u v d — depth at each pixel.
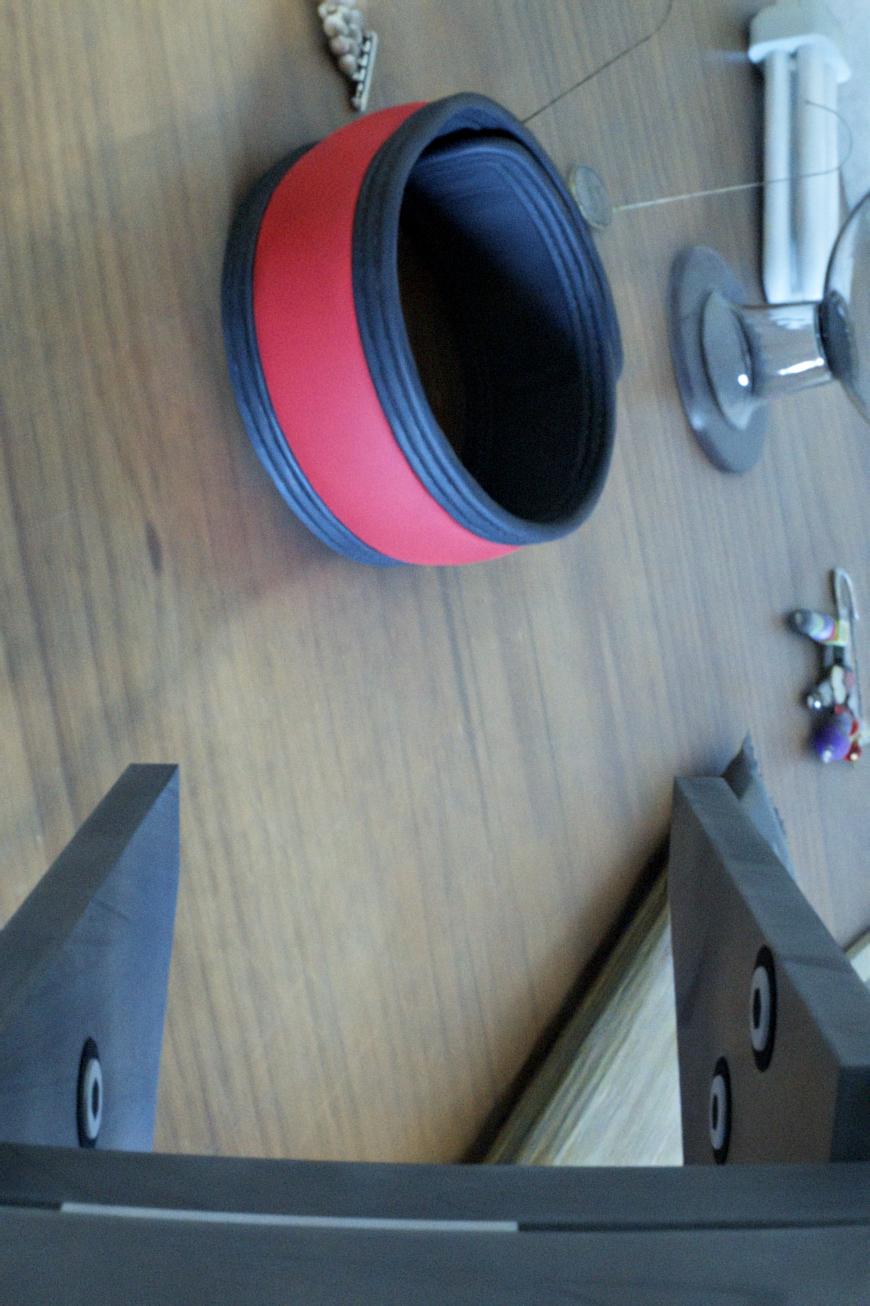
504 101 0.480
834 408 0.703
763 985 0.115
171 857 0.161
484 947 0.418
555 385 0.428
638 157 0.558
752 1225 0.088
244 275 0.355
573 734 0.469
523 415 0.431
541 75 0.503
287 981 0.350
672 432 0.552
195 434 0.345
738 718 0.572
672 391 0.556
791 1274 0.075
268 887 0.349
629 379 0.528
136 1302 0.071
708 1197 0.090
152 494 0.332
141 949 0.144
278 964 0.348
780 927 0.120
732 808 0.154
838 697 0.646
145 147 0.340
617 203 0.538
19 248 0.306
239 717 0.347
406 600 0.405
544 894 0.446
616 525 0.508
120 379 0.327
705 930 0.144
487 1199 0.090
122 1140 0.134
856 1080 0.094
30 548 0.301
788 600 0.627
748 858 0.137
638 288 0.543
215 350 0.353
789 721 0.613
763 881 0.131
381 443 0.349
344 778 0.376
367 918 0.377
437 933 0.400
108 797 0.152
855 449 0.722
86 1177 0.090
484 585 0.437
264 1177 0.092
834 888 0.637
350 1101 0.363
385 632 0.396
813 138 0.648
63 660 0.306
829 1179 0.092
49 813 0.298
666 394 0.552
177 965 0.322
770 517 0.621
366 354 0.342
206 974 0.329
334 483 0.359
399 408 0.344
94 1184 0.090
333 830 0.370
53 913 0.118
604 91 0.542
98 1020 0.124
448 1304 0.072
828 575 0.670
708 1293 0.073
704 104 0.620
